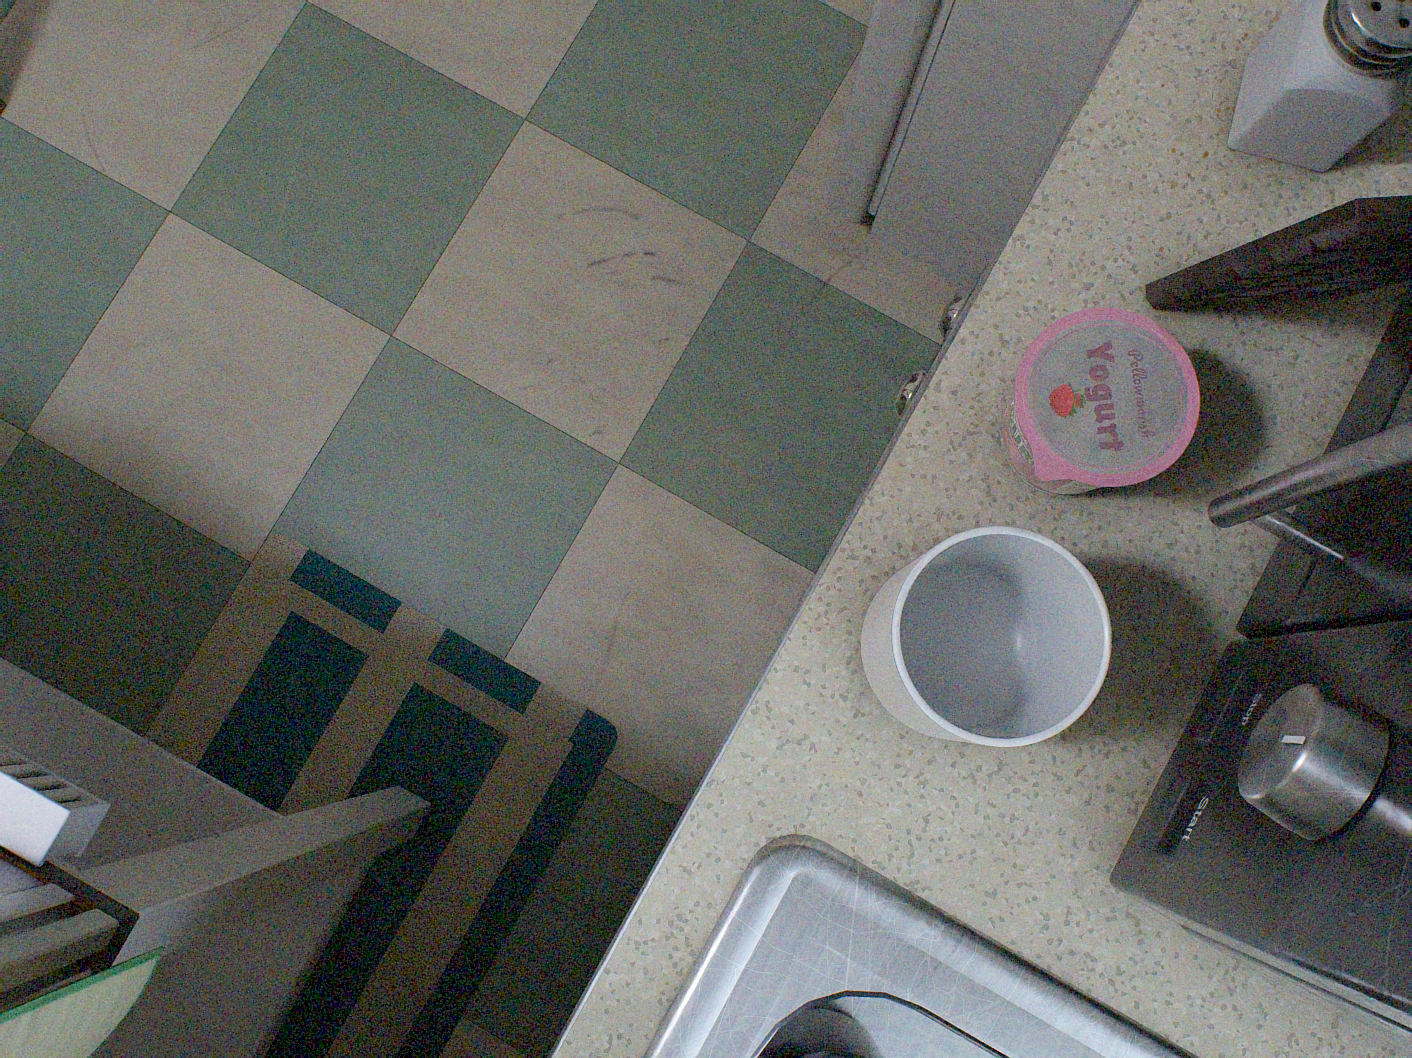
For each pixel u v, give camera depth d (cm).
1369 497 46.3
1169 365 48.2
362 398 148.5
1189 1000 51.6
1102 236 56.0
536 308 150.1
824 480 147.4
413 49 154.4
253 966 117.3
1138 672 53.4
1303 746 35.8
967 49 103.3
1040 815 52.6
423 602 145.3
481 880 140.6
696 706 143.8
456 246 151.1
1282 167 56.5
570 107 153.5
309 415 148.2
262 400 148.5
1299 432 54.8
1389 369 51.0
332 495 147.0
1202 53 57.2
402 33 154.7
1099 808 52.7
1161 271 55.8
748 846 52.4
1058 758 52.9
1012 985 51.3
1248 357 55.3
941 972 51.5
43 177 152.1
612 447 147.8
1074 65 97.9
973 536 44.3
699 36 154.8
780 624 145.1
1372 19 47.2
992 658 52.5
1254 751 38.5
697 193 152.1
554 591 145.5
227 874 79.9
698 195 152.0
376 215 151.5
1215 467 54.6
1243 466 54.6
